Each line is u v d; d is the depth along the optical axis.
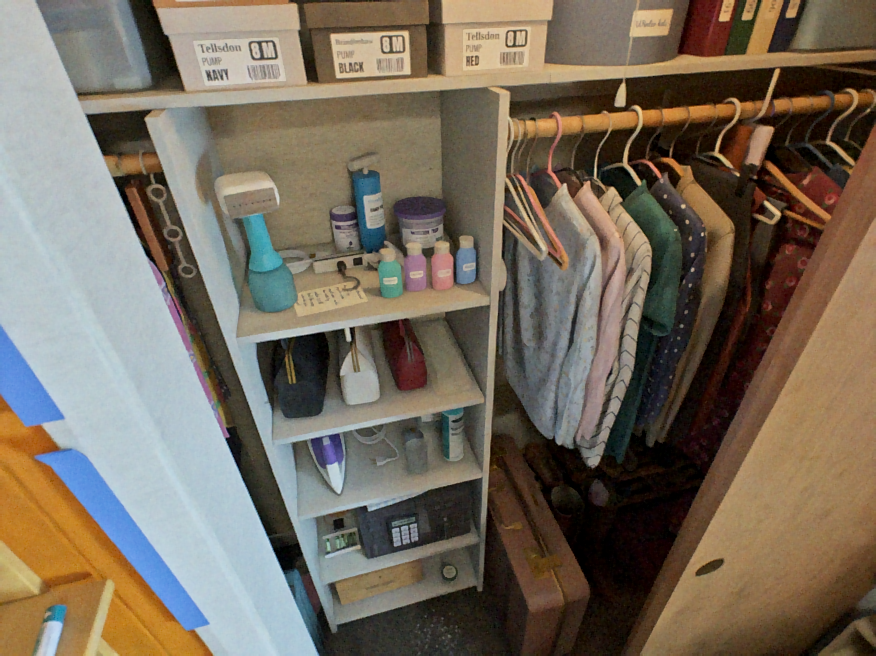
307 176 1.171
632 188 1.031
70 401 0.330
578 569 1.404
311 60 1.037
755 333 1.255
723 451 0.789
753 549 0.908
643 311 1.018
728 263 0.936
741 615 1.135
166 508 0.415
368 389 1.176
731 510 0.781
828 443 0.733
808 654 1.615
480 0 0.776
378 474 1.397
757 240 1.133
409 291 1.064
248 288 1.090
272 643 0.610
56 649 0.393
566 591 1.349
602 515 1.642
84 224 0.319
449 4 0.767
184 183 0.769
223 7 0.698
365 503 1.331
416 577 1.752
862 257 0.504
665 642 1.100
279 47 0.747
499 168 0.871
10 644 0.396
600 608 1.748
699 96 1.320
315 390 1.134
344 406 1.202
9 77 0.265
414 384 1.229
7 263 0.272
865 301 0.550
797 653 1.539
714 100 1.338
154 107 0.733
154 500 0.405
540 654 1.529
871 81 1.316
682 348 1.041
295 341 1.126
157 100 0.729
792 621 1.291
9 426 0.341
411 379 1.216
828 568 1.101
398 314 1.000
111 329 0.330
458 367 1.284
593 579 1.778
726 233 0.922
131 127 1.006
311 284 1.099
